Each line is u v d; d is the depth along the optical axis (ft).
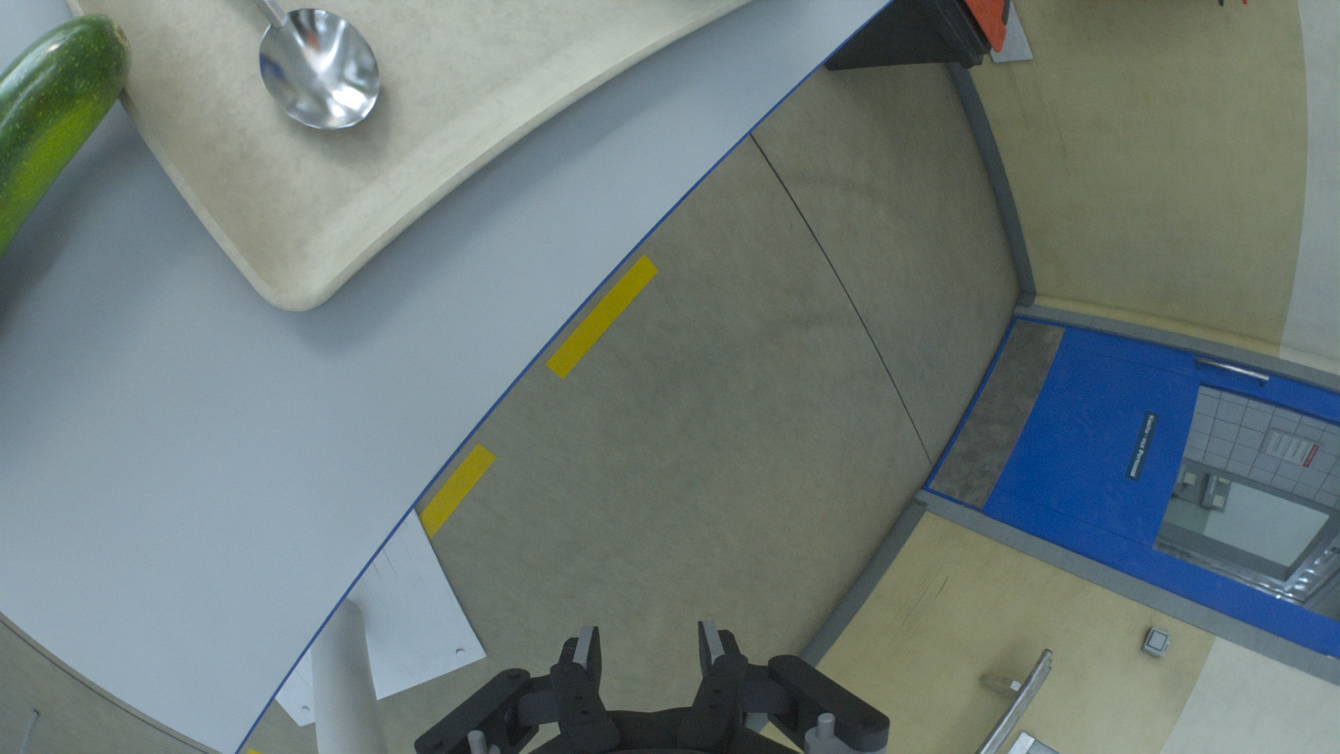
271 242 0.538
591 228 0.796
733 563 4.738
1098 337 5.793
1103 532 4.412
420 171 0.622
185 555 0.543
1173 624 3.239
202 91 0.442
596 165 0.776
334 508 0.670
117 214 0.417
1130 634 3.528
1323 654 1.688
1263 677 2.143
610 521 3.911
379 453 0.695
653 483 4.043
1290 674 1.902
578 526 3.772
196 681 0.557
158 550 0.516
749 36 0.861
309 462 0.639
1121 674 3.348
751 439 4.489
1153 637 3.239
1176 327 4.925
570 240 0.783
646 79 0.782
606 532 3.913
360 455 0.680
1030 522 5.108
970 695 4.289
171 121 0.412
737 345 4.183
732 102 0.875
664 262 3.678
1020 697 3.278
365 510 0.696
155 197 0.446
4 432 0.338
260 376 0.581
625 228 0.826
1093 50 3.497
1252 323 3.852
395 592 3.073
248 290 0.551
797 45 0.922
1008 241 6.531
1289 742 1.496
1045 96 4.390
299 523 0.643
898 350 5.402
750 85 0.886
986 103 5.079
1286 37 1.582
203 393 0.538
